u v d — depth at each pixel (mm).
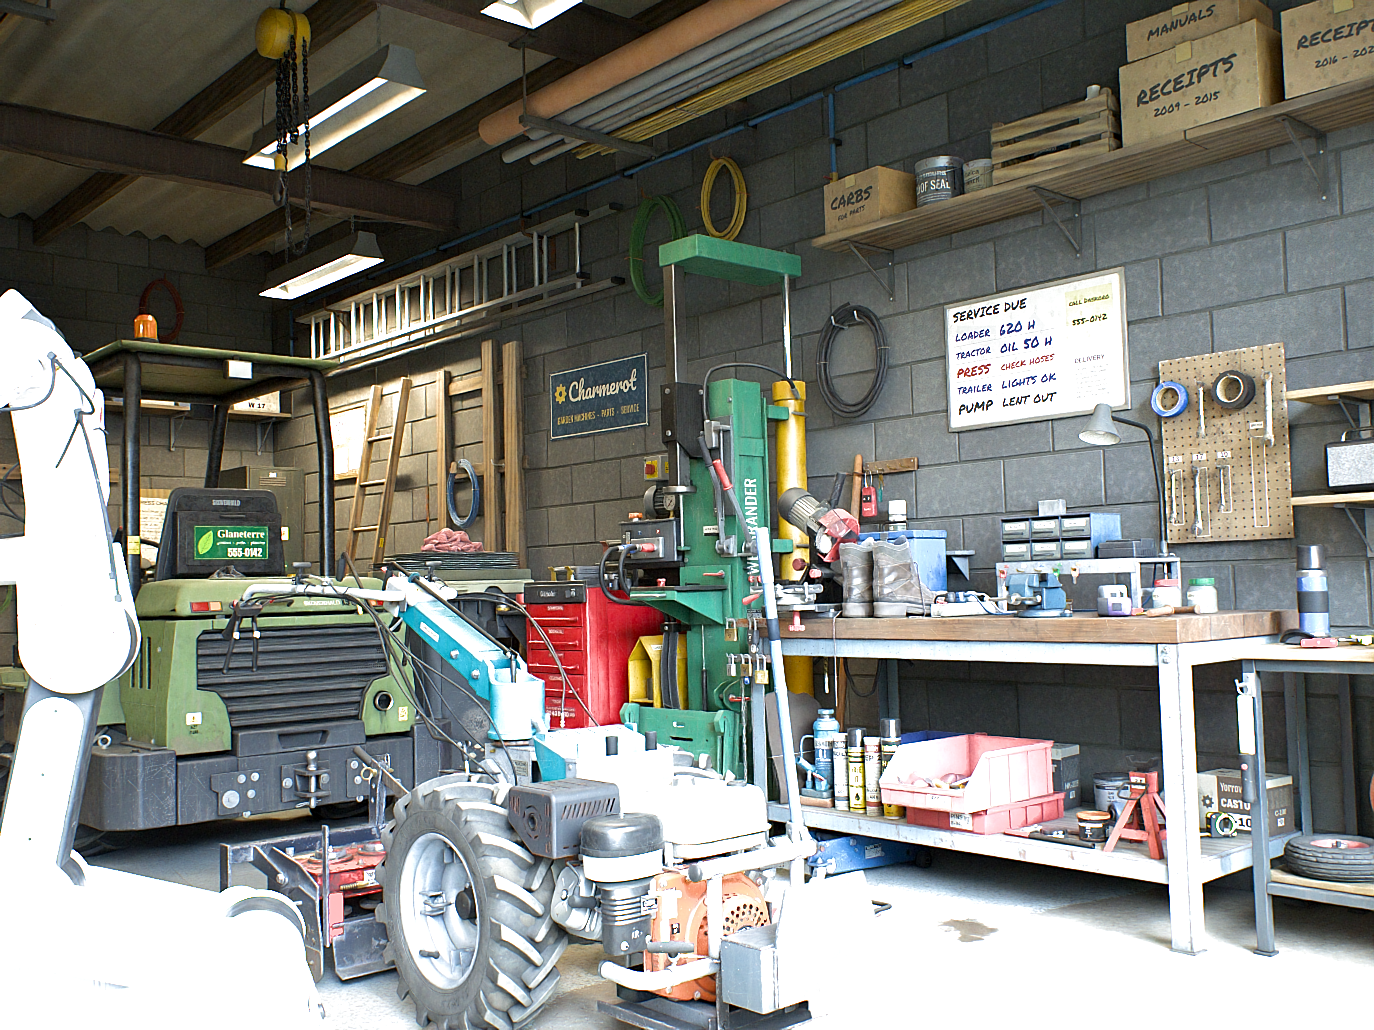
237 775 4744
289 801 4880
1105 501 4403
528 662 5647
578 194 6555
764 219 5636
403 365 7929
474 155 7374
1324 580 3582
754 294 5672
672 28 4333
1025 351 4632
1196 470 4134
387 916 3010
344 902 3631
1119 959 3337
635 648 5244
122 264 8670
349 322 8463
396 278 8014
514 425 6936
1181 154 4029
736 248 5020
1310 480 3894
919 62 5021
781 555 5161
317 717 5038
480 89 6381
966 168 4566
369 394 8243
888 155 5128
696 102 4855
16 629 8108
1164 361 4221
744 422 5019
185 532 5348
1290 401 3942
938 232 4856
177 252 8913
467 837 2766
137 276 8725
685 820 2685
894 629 4090
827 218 4990
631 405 6281
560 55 5094
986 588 4748
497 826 2780
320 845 3692
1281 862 3937
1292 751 3887
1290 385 3944
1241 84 3768
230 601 4846
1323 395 3642
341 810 5665
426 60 6047
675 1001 2701
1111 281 4385
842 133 5309
